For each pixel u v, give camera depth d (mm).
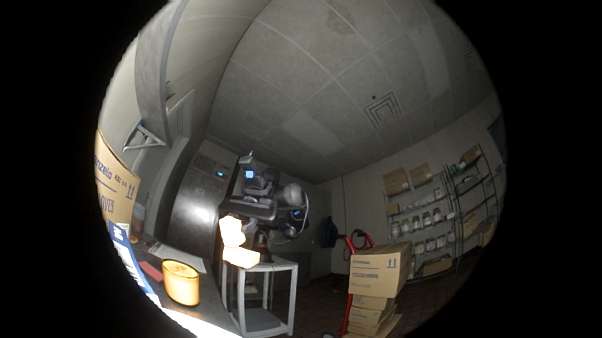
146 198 569
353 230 2422
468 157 731
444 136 1483
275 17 716
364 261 525
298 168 3207
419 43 590
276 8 617
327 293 1255
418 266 959
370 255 519
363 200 2603
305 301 1008
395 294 245
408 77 1063
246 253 240
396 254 405
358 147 2381
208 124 2033
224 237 211
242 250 244
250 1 367
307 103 1682
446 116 1280
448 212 1012
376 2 375
